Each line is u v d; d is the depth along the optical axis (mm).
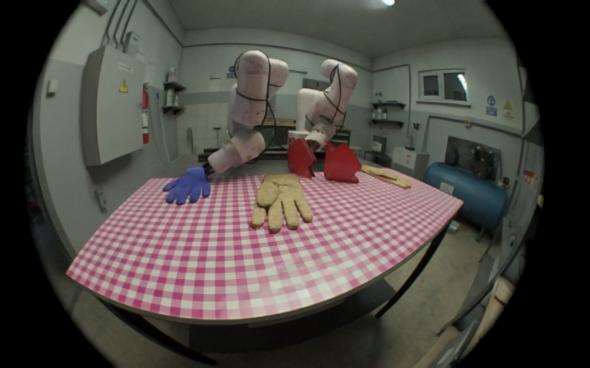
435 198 325
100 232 127
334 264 166
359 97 3009
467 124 1100
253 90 353
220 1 1240
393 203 315
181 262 145
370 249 186
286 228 239
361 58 2754
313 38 2416
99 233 124
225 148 390
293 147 500
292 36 2324
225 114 2485
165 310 79
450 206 269
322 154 721
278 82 471
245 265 161
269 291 130
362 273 147
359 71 2835
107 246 113
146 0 511
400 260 154
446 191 1249
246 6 1453
